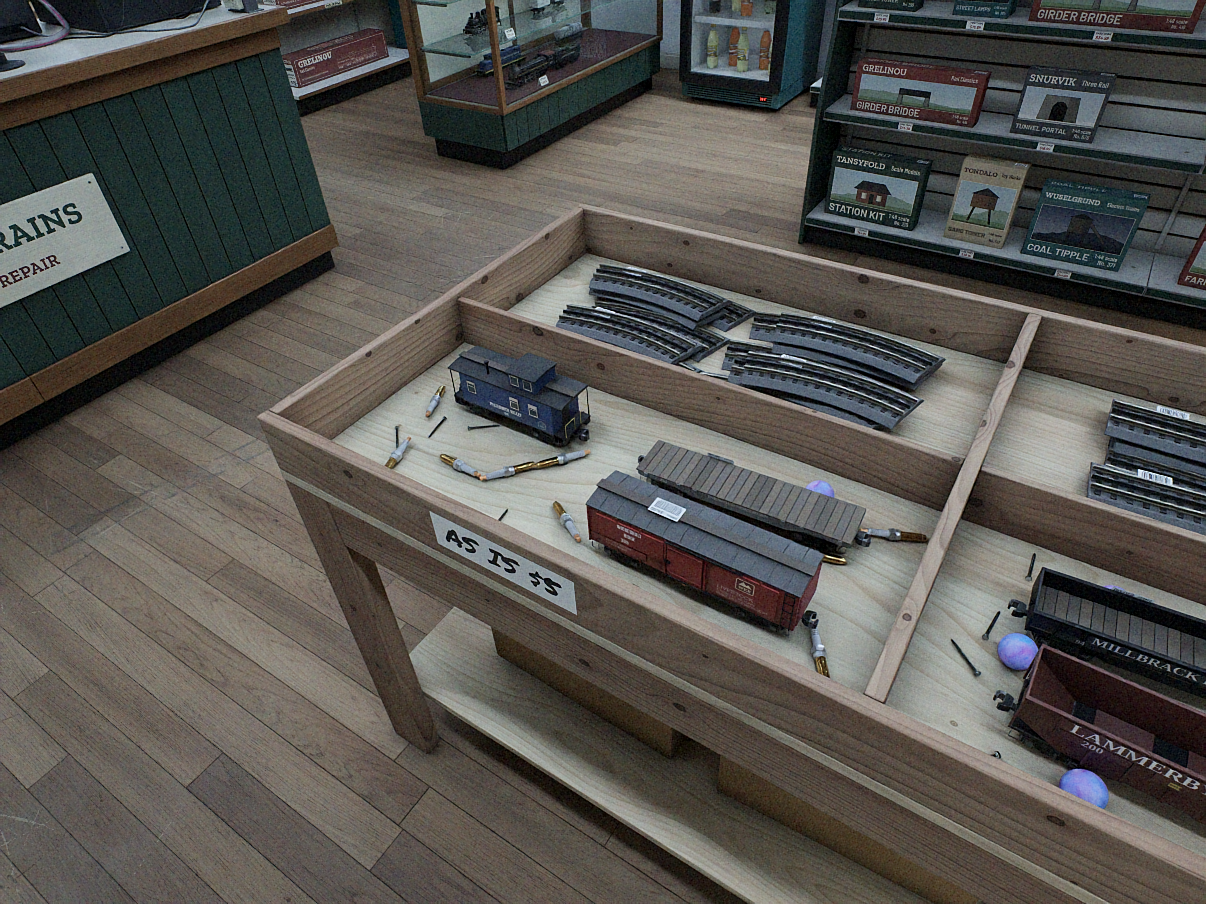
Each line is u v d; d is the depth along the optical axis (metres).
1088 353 1.076
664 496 0.843
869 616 0.818
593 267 1.440
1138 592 0.827
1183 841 0.635
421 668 1.419
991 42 2.513
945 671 0.765
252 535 1.944
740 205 3.320
